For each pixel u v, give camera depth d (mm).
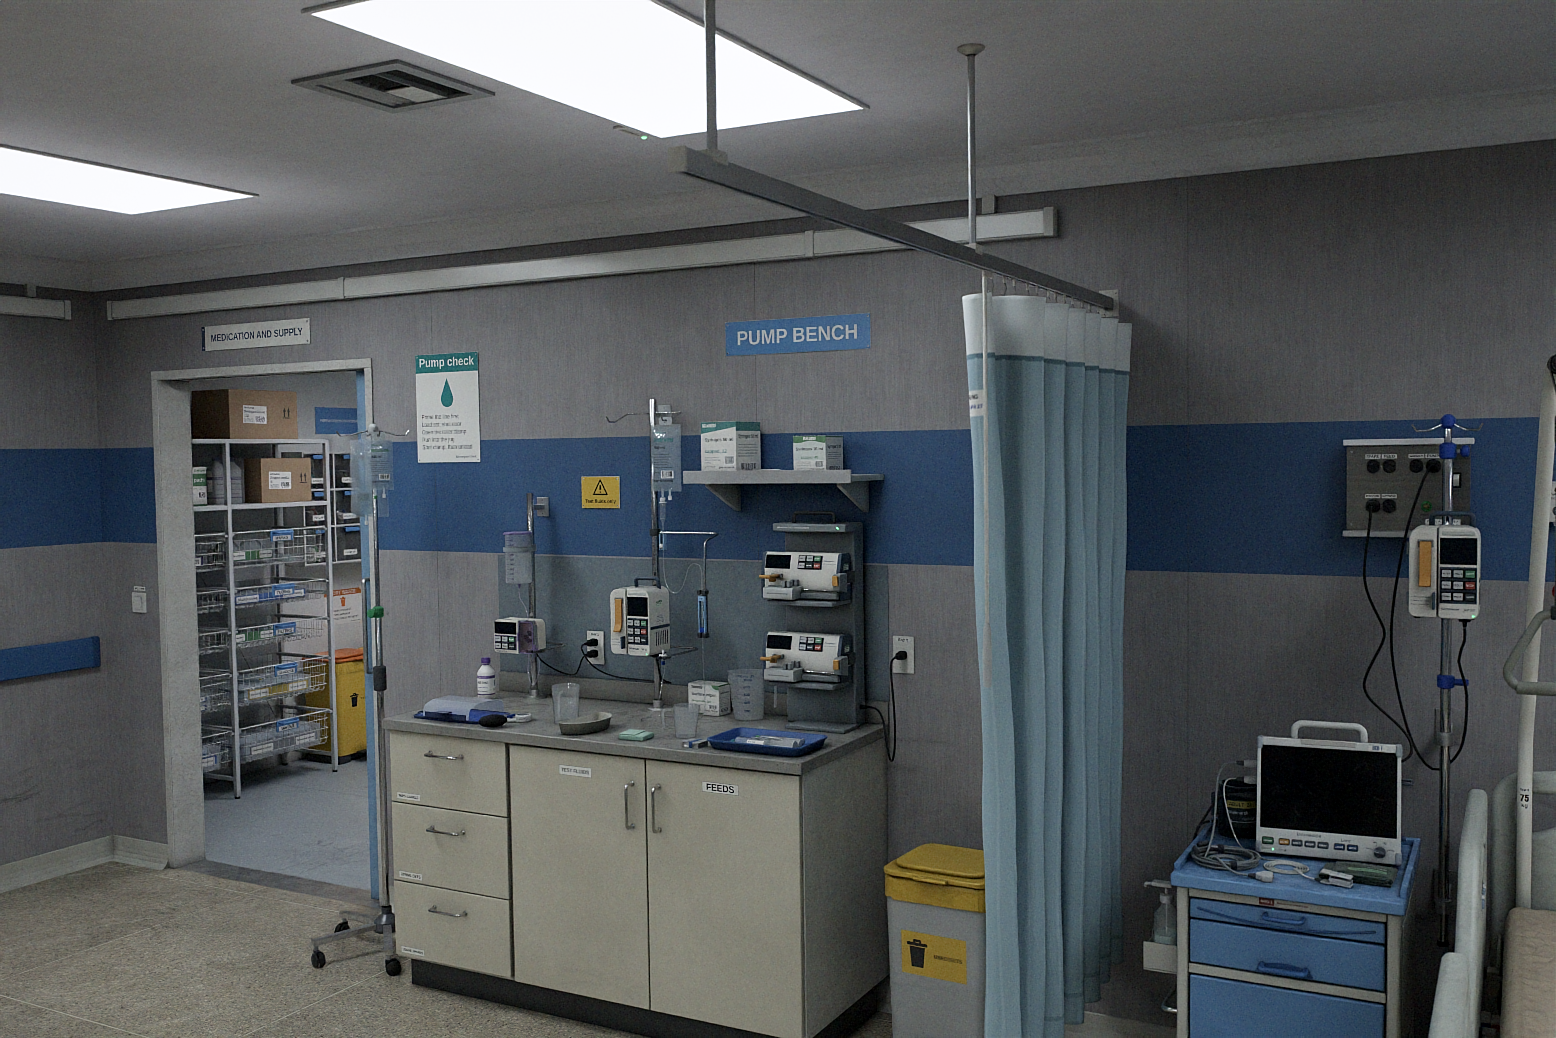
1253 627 3782
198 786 6044
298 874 5839
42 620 5827
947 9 2683
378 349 5246
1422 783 3600
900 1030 3944
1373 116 3516
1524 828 3226
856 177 4207
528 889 4273
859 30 2810
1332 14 2743
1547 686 2723
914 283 4204
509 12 2641
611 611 4507
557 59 2958
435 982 4553
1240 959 3158
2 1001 4491
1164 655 3900
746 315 4485
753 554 4515
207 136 3641
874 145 3864
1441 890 3424
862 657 4295
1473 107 3416
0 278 5638
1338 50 2993
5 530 5681
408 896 4512
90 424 6014
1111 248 3916
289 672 7450
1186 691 3876
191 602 6003
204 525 7494
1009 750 3104
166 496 5887
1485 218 3468
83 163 3903
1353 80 3240
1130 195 3884
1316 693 3713
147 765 5998
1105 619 3719
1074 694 3445
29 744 5781
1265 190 3713
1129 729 3958
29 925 5231
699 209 4522
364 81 3145
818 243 4306
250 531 7220
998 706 3104
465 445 5062
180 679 5957
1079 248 3959
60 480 5893
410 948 4518
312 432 8156
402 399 5201
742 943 3915
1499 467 3480
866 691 4341
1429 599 3271
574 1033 4191
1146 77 3193
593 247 4756
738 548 4541
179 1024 4292
